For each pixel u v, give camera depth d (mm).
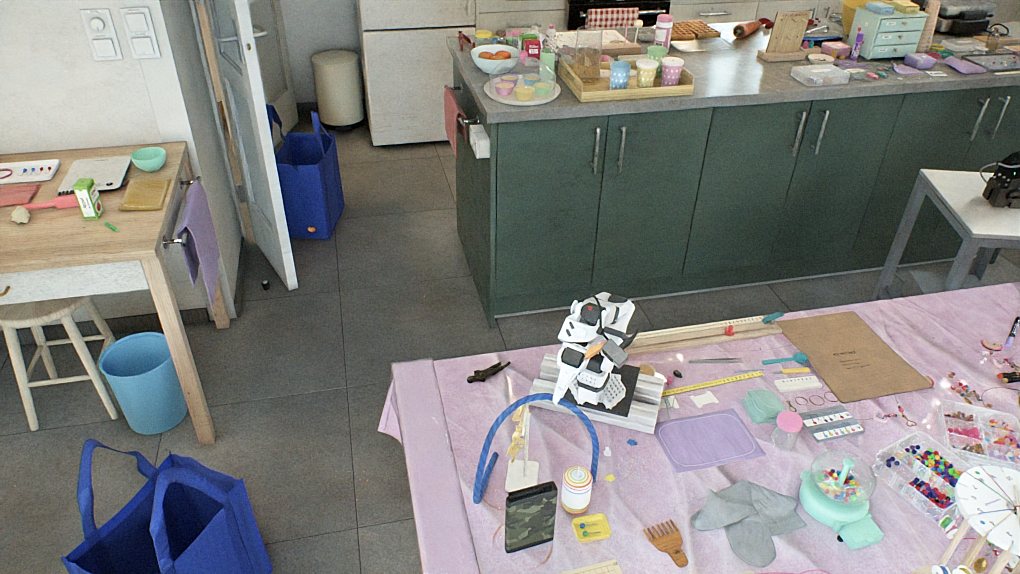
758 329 1702
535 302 2962
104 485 2237
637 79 2497
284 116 4293
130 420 2379
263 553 1959
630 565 1200
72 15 2193
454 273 3210
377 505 2198
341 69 4227
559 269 2812
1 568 2002
